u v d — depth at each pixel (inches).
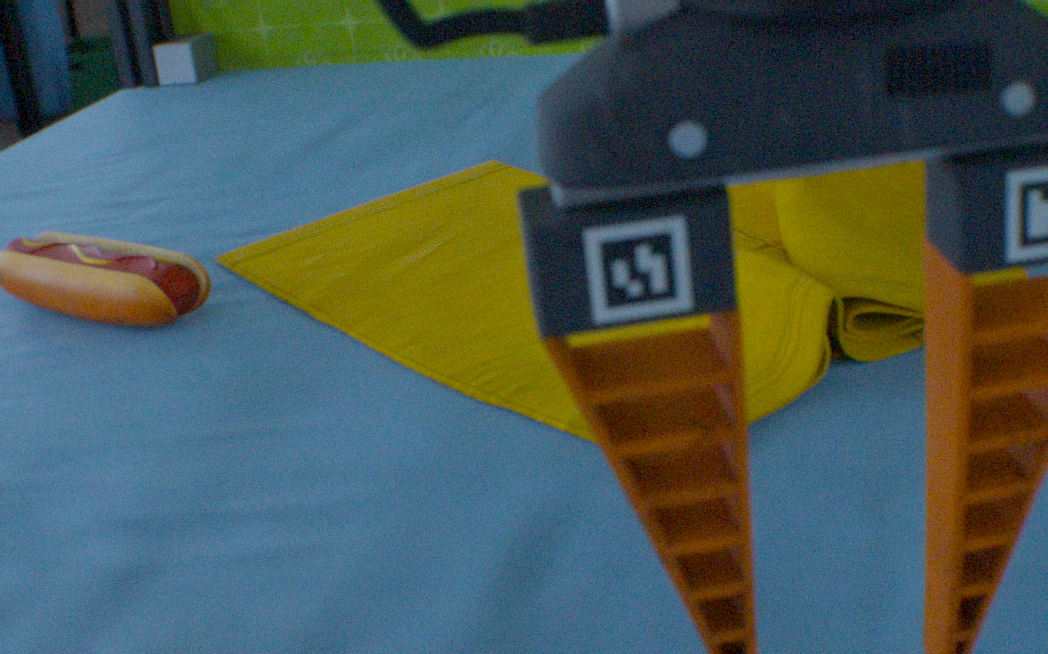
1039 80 9.22
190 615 16.21
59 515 18.79
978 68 9.10
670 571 11.02
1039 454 10.99
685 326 21.43
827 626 14.56
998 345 11.15
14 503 19.26
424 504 17.97
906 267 21.36
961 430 10.69
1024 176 9.76
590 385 10.33
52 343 24.72
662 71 9.02
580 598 15.65
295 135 35.71
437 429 19.83
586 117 9.18
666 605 15.32
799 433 18.43
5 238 31.15
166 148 36.45
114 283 24.02
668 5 9.27
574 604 15.56
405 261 25.60
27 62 114.27
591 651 14.73
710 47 8.93
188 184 32.94
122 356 23.73
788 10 8.57
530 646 14.94
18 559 17.81
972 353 11.08
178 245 28.82
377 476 18.80
